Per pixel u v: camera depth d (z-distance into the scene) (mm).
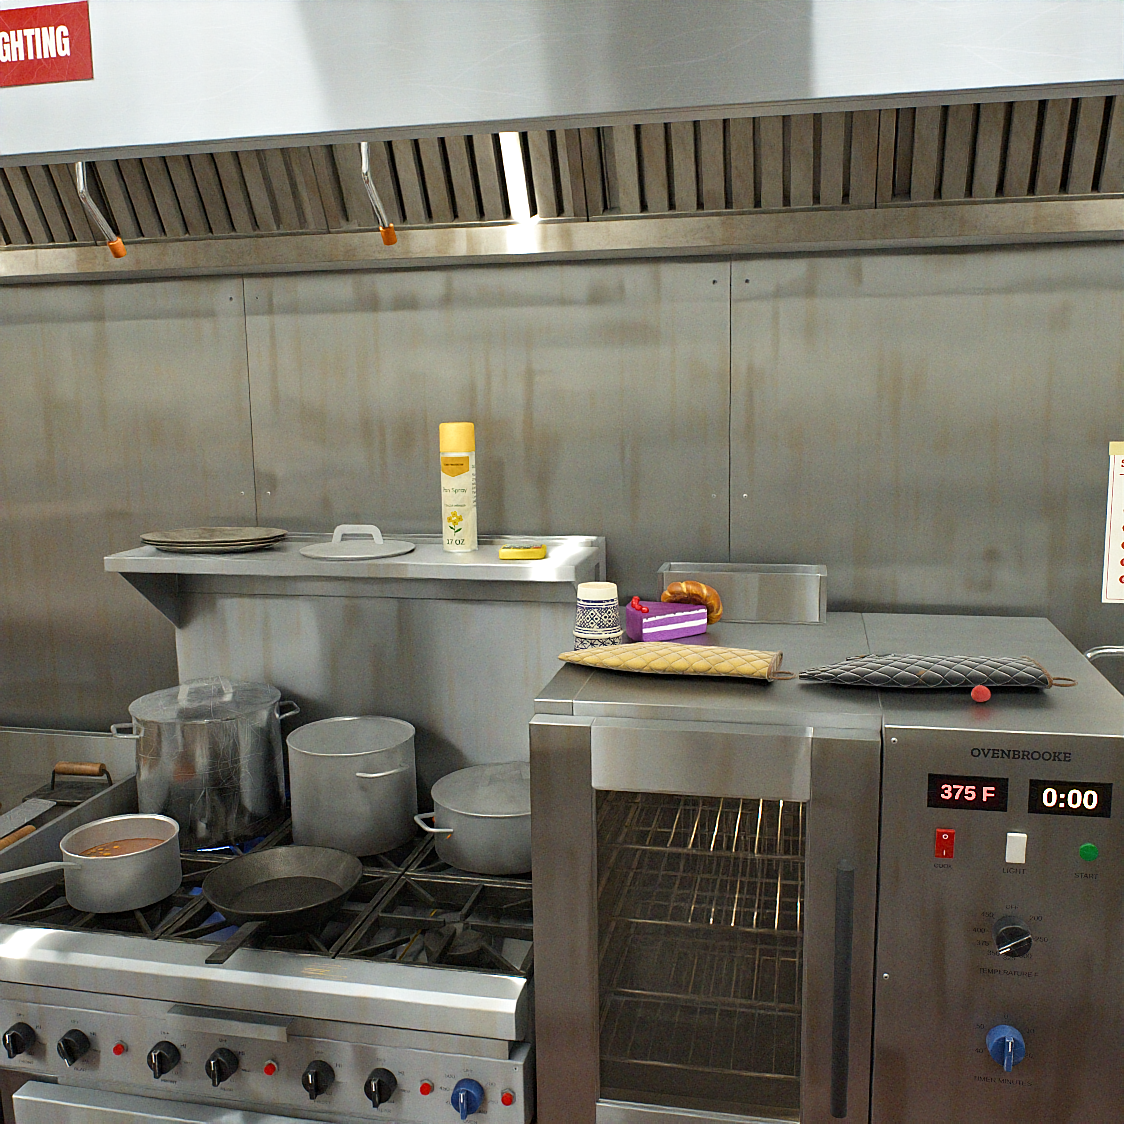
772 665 1587
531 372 2178
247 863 1943
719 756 1450
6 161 1113
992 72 893
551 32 960
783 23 920
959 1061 1446
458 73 983
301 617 2281
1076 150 1778
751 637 1884
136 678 2475
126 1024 1749
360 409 2264
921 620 1992
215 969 1662
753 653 1646
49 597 2489
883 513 2079
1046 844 1379
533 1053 1668
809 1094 1497
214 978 1654
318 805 2035
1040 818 1375
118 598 2452
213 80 1031
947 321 2003
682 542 2168
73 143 1070
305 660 2294
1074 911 1385
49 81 1065
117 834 2000
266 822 2153
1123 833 1357
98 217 1681
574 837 1511
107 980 1694
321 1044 1678
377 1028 1650
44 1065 1797
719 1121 1532
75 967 1703
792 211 1917
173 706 2114
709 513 2148
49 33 1057
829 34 914
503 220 2023
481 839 1958
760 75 930
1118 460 1978
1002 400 2004
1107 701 1481
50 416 2417
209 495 2366
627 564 2198
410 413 2243
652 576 2191
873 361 2040
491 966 1869
